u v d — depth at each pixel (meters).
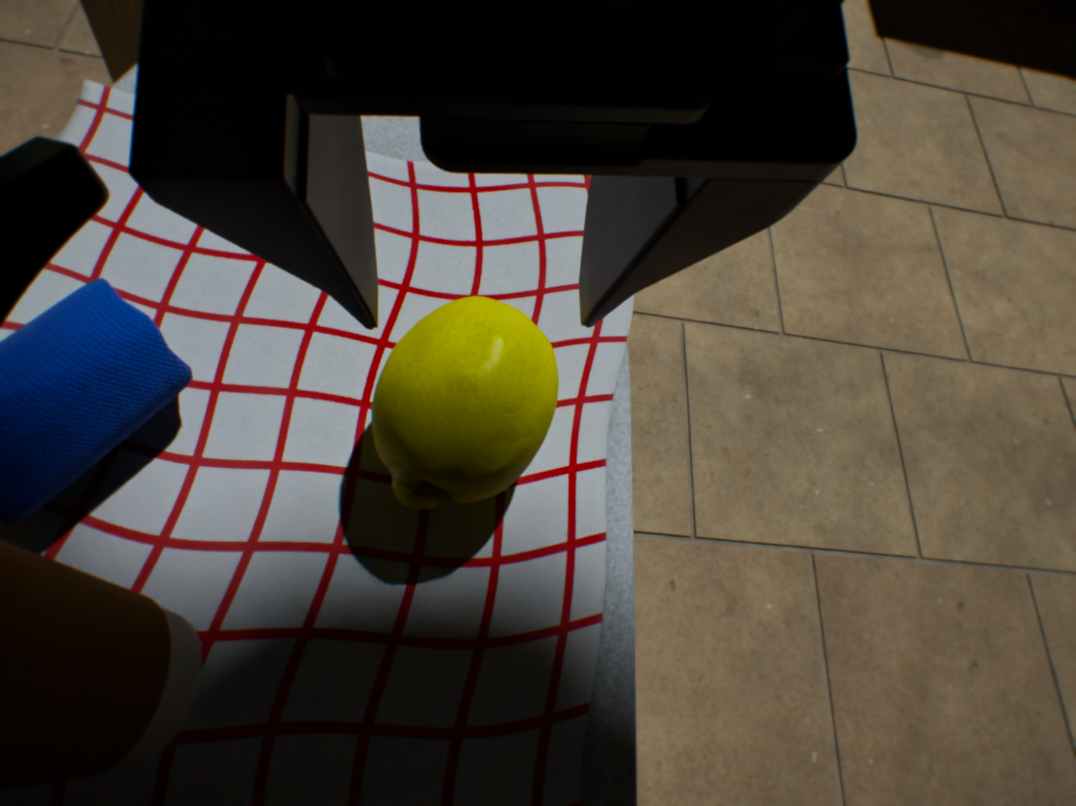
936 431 1.481
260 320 0.351
